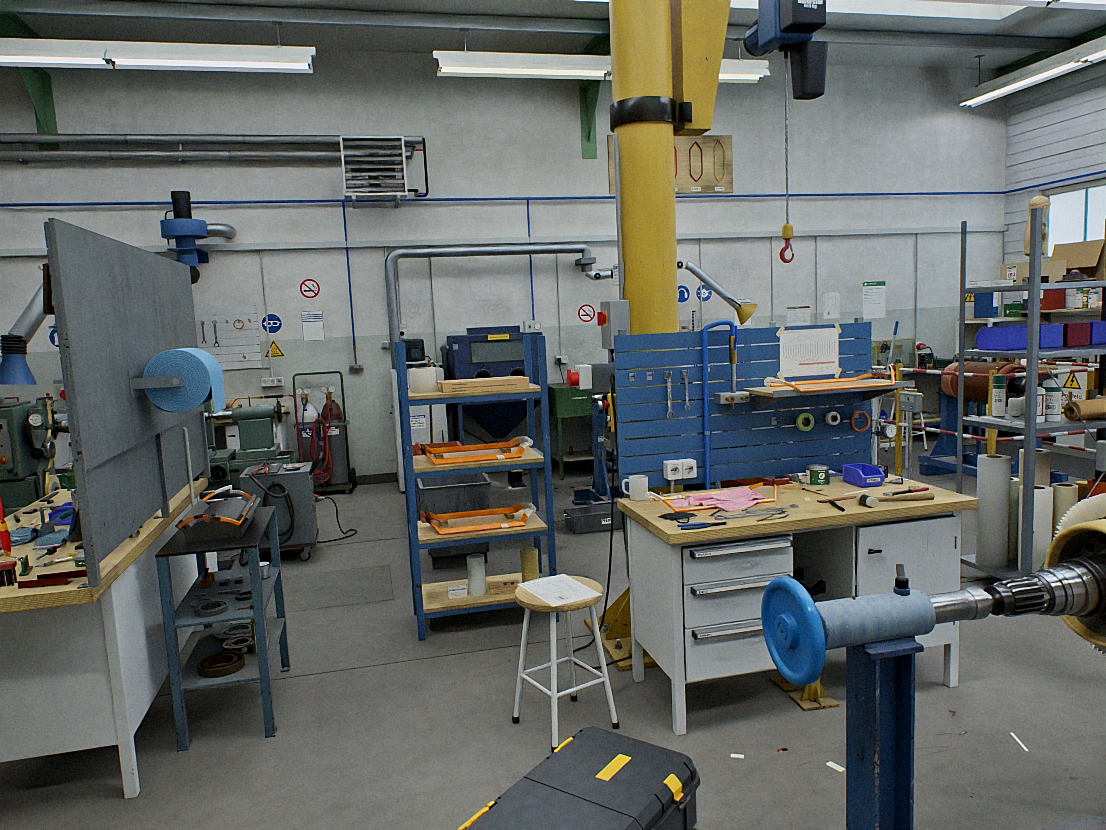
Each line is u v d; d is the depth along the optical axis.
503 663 3.676
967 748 2.801
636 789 2.043
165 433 3.328
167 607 2.965
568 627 3.187
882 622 1.550
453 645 3.908
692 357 3.445
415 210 7.818
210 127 7.313
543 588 3.047
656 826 1.965
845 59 8.507
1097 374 4.624
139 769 2.920
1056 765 2.675
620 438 3.410
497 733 3.054
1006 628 3.800
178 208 6.989
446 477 5.574
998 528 4.283
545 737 3.009
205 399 2.933
